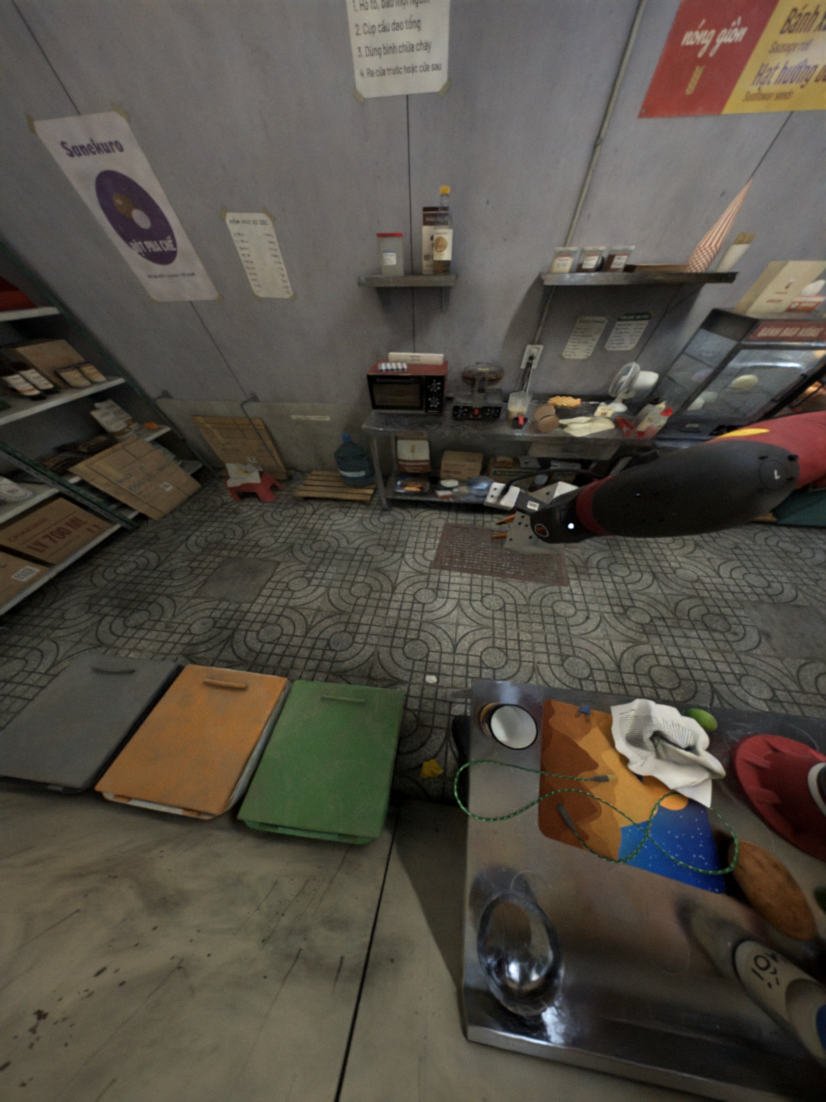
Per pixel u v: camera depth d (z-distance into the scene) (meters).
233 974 0.343
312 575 1.731
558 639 1.423
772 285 0.982
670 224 1.062
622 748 0.511
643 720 0.504
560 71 0.832
